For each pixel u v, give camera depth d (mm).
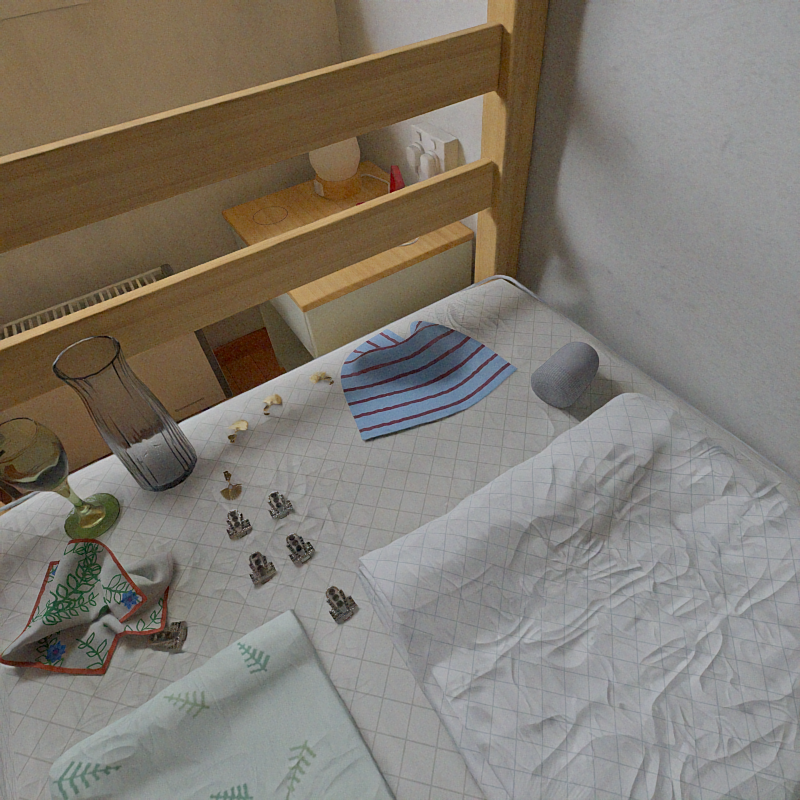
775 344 640
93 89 1002
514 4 652
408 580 507
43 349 613
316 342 1007
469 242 1068
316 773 446
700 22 551
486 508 562
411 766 457
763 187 572
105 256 1201
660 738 436
